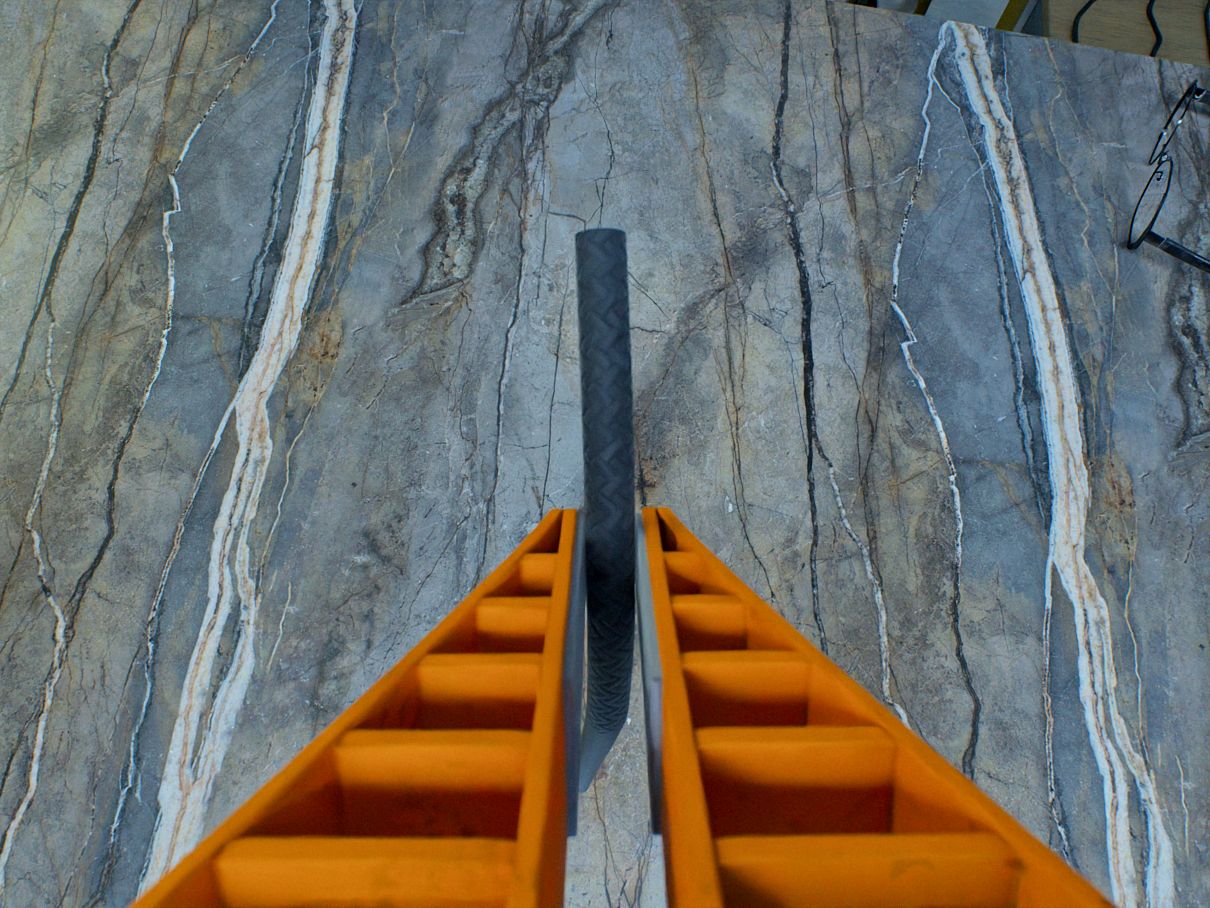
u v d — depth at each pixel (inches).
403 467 20.05
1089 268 22.71
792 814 2.97
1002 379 21.36
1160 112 24.91
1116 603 19.25
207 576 18.95
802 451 20.47
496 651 4.03
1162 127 24.69
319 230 22.51
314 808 2.83
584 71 24.84
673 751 2.85
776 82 24.88
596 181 23.34
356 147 23.58
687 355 21.37
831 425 20.75
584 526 5.22
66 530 19.26
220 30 25.13
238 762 17.51
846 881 2.38
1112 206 23.52
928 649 18.76
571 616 3.90
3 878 16.55
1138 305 22.31
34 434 20.12
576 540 4.82
